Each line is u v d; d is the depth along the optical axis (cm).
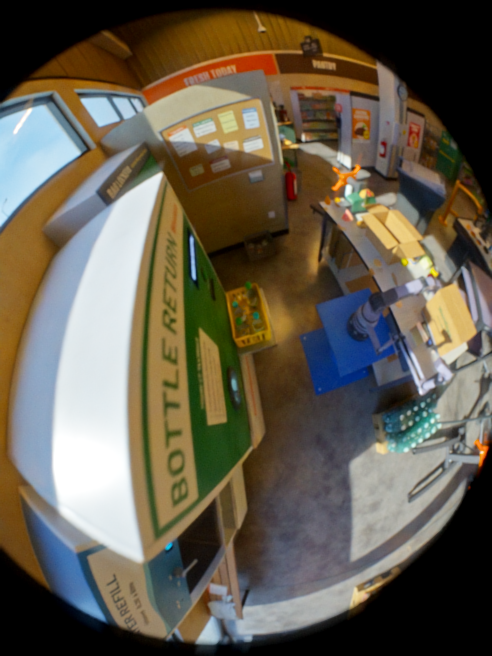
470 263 43.6
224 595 58.5
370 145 198.5
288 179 177.1
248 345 108.6
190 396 37.3
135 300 27.1
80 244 53.4
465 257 76.9
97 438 19.3
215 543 70.3
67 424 22.2
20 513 20.4
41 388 29.3
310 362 174.4
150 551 12.0
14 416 32.5
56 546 14.5
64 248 65.2
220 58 178.0
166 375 30.6
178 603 20.4
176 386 32.8
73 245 58.3
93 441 19.3
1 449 28.0
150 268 33.8
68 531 19.1
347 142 217.4
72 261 49.3
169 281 41.1
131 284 28.6
